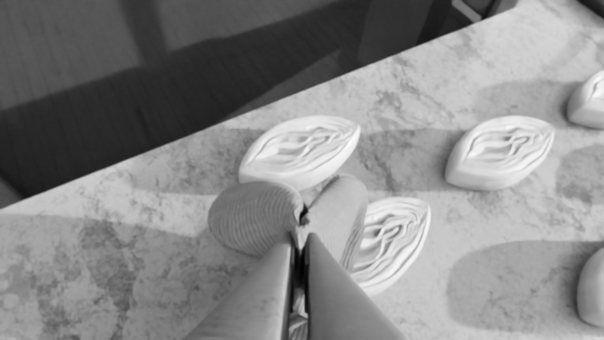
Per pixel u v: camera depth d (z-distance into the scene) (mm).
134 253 242
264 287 106
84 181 266
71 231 247
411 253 230
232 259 243
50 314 221
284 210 150
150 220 254
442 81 337
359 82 331
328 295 102
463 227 264
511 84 340
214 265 241
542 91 337
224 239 171
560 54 365
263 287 106
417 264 248
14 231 245
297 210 149
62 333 216
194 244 247
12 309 221
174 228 252
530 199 279
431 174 285
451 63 350
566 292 244
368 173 283
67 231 247
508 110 323
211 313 94
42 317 220
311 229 151
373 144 297
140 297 228
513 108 325
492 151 278
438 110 319
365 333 87
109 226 250
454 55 356
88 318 221
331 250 169
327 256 127
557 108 328
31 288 227
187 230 252
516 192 281
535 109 326
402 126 308
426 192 277
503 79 343
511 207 274
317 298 102
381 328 89
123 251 242
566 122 320
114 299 227
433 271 247
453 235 260
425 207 248
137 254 242
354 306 97
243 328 88
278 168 256
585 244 262
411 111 317
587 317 228
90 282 231
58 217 252
